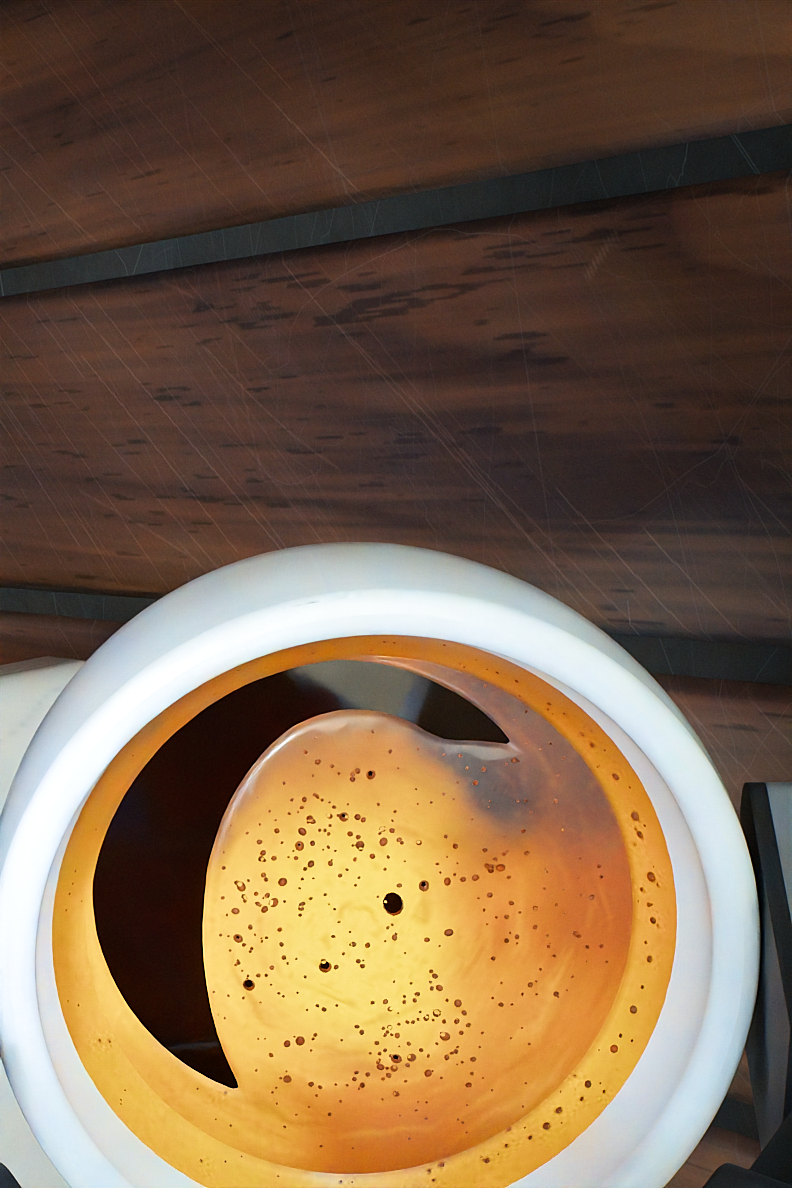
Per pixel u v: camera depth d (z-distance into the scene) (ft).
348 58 1.488
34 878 0.832
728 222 1.231
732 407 1.255
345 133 1.506
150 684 0.815
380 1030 0.891
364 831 0.873
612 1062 0.886
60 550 1.959
